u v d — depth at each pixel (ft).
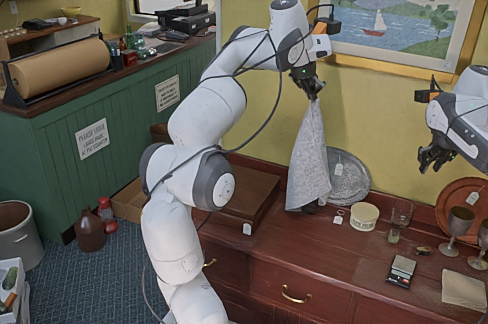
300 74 3.685
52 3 13.630
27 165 7.727
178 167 2.598
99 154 8.839
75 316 7.070
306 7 4.449
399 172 4.896
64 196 8.211
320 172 4.409
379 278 4.143
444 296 3.946
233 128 5.656
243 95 2.827
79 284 7.693
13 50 12.722
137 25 16.714
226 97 2.699
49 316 7.039
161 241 2.621
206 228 4.718
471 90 3.090
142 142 10.097
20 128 7.251
